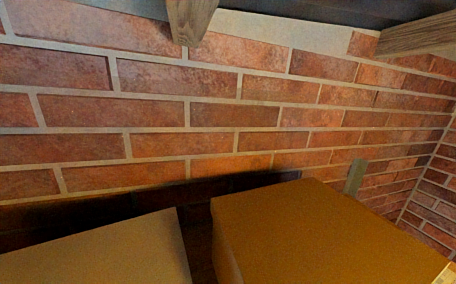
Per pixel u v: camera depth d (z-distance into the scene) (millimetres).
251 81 377
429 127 744
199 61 331
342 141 561
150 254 233
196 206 446
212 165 419
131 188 375
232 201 315
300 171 551
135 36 280
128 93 310
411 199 924
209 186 438
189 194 425
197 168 407
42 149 290
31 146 283
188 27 207
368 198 780
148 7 278
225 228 252
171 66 313
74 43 260
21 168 294
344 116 529
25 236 329
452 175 781
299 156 514
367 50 461
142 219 291
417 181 894
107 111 303
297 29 379
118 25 268
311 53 405
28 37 243
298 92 431
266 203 317
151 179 377
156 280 203
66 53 259
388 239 258
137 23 275
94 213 359
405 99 601
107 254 228
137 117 323
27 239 332
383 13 356
